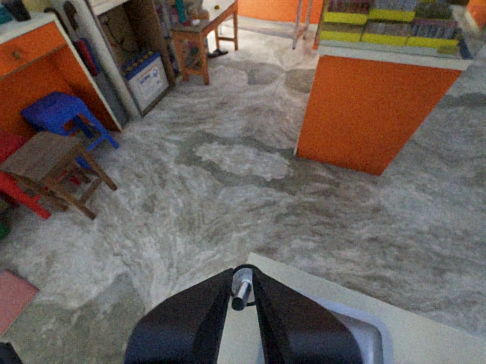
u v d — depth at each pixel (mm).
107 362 970
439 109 1865
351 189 1436
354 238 1240
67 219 1421
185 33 1972
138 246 1284
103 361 973
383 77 1036
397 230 1254
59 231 1372
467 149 1584
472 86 2033
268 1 2933
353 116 1237
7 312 1105
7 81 1333
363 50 978
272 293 92
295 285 413
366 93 1118
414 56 926
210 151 1718
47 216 1428
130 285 1157
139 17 1904
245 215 1366
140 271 1198
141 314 1074
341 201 1387
